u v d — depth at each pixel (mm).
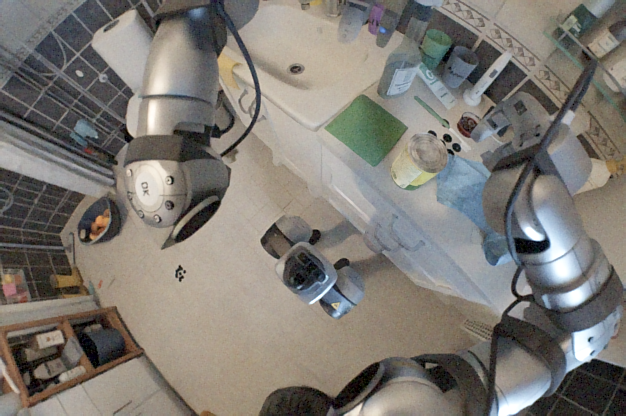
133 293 1173
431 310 1155
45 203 991
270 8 572
